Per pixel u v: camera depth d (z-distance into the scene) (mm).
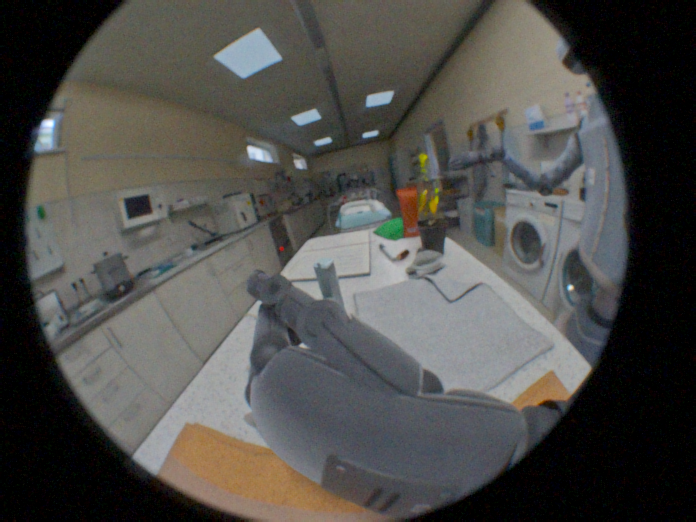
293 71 1747
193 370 792
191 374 759
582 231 150
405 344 213
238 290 1602
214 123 2172
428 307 270
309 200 4941
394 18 918
